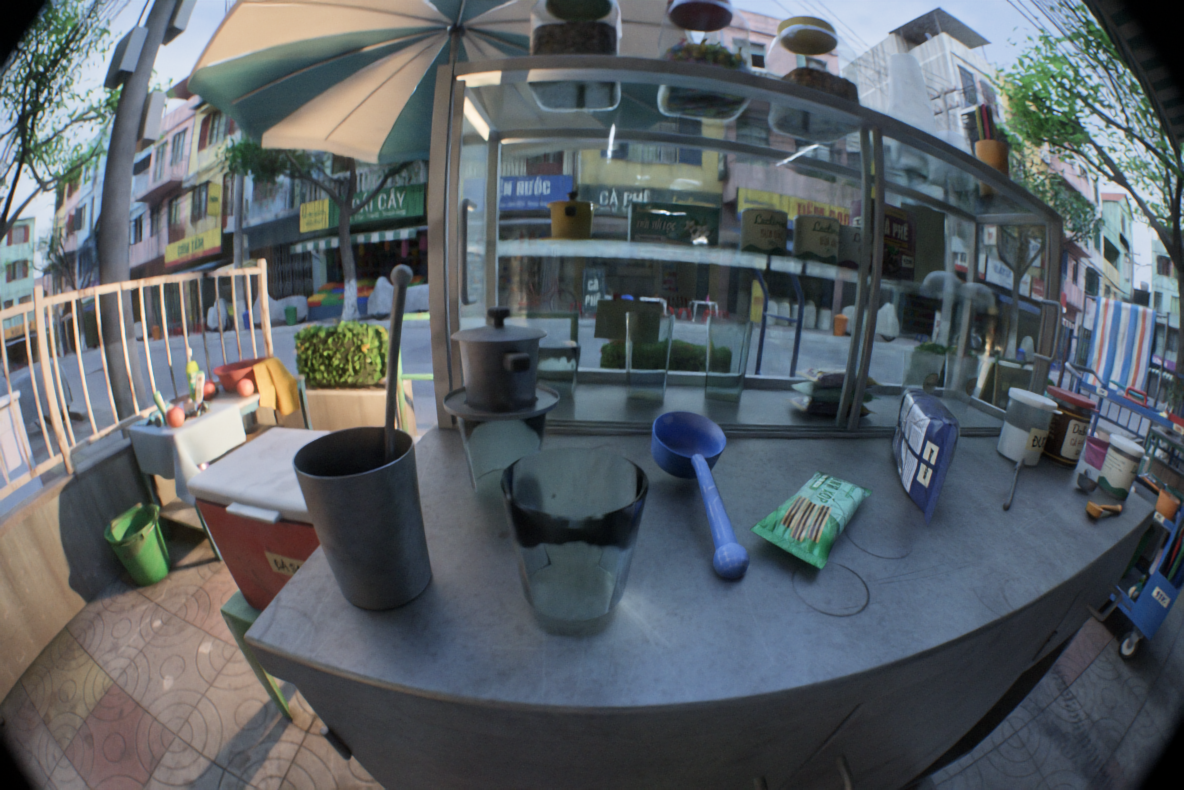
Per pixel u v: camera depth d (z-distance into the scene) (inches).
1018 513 10.25
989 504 11.33
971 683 7.43
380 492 7.15
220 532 19.99
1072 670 17.86
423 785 8.57
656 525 11.92
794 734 7.03
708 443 15.58
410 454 7.95
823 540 9.60
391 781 8.77
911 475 12.43
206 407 47.68
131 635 24.53
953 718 8.51
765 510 12.60
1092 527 7.62
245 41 25.13
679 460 13.65
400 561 7.87
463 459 15.93
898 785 11.86
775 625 7.77
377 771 8.50
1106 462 9.81
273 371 62.15
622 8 35.89
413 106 68.80
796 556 10.14
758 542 10.92
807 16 14.18
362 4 30.78
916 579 8.38
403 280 6.41
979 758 16.43
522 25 46.29
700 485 12.17
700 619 8.18
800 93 13.55
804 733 7.06
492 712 6.04
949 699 7.59
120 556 30.19
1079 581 6.04
